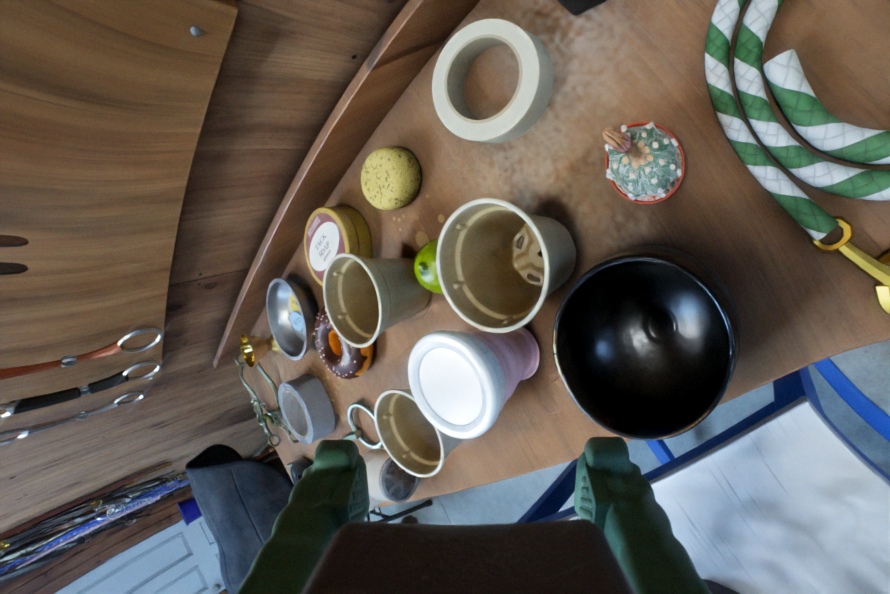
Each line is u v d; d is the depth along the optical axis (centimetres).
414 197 42.5
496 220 32.4
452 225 30.3
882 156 18.1
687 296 26.6
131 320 49.7
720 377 23.6
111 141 26.0
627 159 22.5
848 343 21.3
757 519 36.6
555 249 28.8
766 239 23.5
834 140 18.9
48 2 19.2
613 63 27.3
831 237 20.8
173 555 349.0
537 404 39.0
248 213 49.8
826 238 21.0
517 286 35.5
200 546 368.7
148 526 347.3
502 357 32.1
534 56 28.7
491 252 34.9
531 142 33.5
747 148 21.8
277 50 29.9
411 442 43.1
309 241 51.2
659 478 44.7
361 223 48.3
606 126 29.1
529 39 28.5
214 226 47.6
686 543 42.6
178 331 66.3
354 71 37.7
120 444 105.5
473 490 178.7
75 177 26.9
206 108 29.0
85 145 25.3
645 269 27.5
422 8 30.6
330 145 42.9
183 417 118.8
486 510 176.4
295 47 30.7
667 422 25.1
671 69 24.7
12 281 32.7
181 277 52.5
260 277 61.8
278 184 48.3
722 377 23.0
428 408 34.1
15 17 19.4
